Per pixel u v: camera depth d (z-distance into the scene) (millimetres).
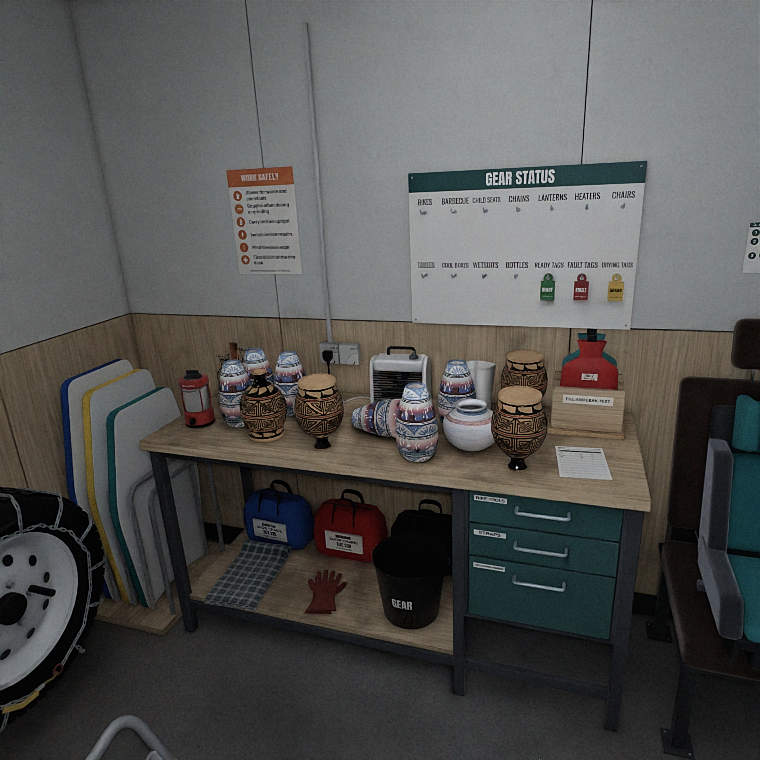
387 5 1939
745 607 1569
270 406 1980
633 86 1796
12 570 1697
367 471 1822
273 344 2528
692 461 1969
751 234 1825
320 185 2221
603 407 1916
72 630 1872
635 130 1833
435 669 2170
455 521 1816
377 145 2103
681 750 1817
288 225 2316
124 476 2314
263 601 2308
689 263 1910
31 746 1945
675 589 1860
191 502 2746
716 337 1958
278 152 2230
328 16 2009
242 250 2420
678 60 1738
